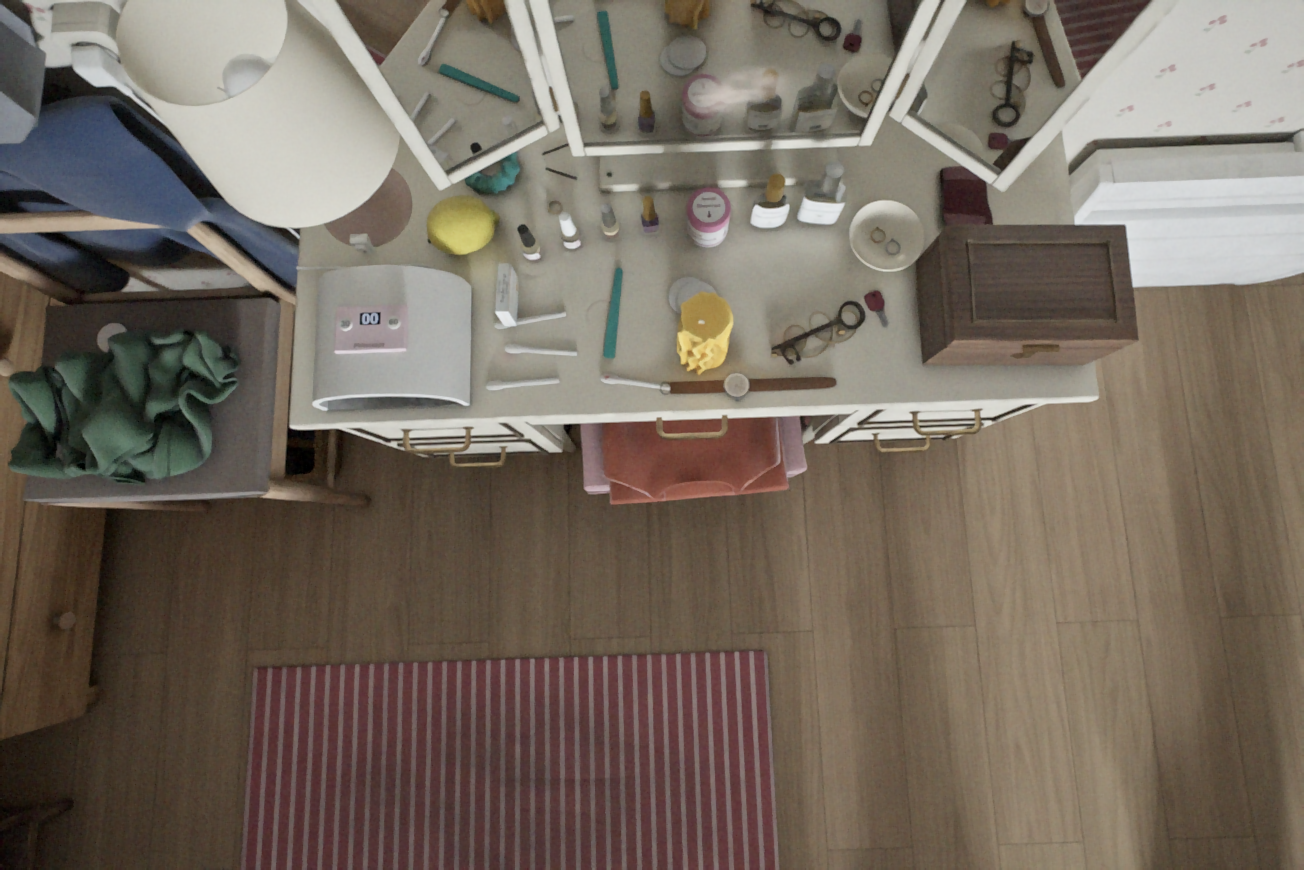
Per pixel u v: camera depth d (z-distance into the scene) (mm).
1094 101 1007
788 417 1221
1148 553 1616
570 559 1627
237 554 1637
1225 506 1632
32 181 927
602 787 1540
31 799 1552
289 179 715
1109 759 1543
